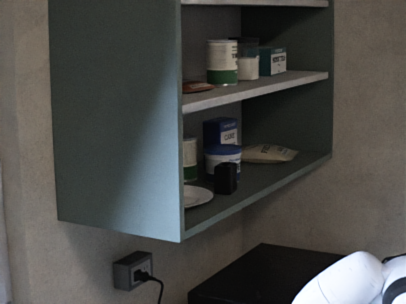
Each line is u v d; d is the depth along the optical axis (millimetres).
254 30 2140
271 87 1693
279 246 2165
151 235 1378
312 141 2110
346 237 2139
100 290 1656
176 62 1282
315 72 2030
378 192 2063
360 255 1305
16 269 1447
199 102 1391
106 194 1416
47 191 1464
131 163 1371
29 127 1400
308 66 2074
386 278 1299
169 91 1300
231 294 1797
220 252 2197
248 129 2209
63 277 1530
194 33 1916
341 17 2027
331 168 2126
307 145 2120
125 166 1380
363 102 2040
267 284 1859
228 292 1810
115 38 1339
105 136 1391
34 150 1418
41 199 1449
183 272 2002
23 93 1375
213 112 2050
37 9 1386
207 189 1679
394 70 1976
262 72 1909
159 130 1325
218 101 1461
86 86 1394
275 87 1714
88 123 1407
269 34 2118
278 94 2138
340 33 2038
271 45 2121
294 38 2080
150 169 1351
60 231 1511
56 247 1503
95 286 1637
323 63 2049
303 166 1912
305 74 1966
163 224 1359
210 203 1556
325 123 2079
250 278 1905
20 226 1417
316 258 2049
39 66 1409
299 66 2088
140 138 1350
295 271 1949
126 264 1672
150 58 1308
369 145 2053
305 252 2104
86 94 1397
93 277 1628
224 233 2210
